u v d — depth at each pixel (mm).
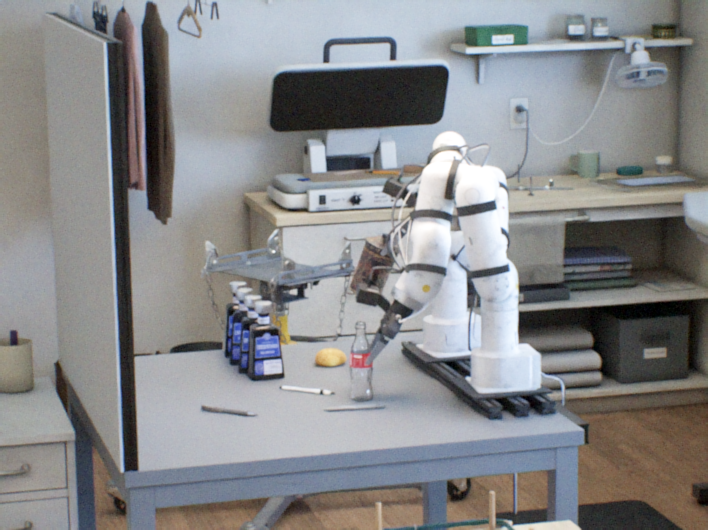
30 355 4515
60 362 4744
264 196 7122
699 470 6462
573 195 7018
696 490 6101
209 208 7218
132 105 6550
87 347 4237
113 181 3768
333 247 6761
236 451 4007
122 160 3765
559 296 7083
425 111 7060
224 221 7240
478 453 4066
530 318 7550
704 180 7213
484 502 6172
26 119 6998
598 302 7084
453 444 4048
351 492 6297
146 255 7192
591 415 7144
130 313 3823
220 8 7095
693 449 6699
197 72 7116
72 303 4439
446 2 7295
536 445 4096
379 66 6914
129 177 6738
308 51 7202
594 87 7497
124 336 3835
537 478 6408
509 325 4292
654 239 7616
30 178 7039
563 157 7518
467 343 4626
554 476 4138
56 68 4433
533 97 7445
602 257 7246
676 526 5903
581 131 7517
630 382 7225
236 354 4708
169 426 4200
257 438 4097
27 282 7104
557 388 7151
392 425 4176
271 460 3952
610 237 7570
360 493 6285
